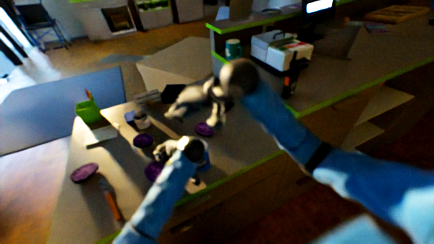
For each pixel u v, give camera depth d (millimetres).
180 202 638
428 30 1079
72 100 2628
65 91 2847
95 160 793
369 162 283
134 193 662
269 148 767
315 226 1198
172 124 931
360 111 885
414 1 4949
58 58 4005
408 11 1272
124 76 3104
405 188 221
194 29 4957
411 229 203
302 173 1064
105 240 568
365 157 308
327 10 1082
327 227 1190
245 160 731
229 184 725
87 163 746
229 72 305
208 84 369
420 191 198
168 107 1045
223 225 983
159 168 694
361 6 1458
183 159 428
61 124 2224
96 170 729
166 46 4090
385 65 835
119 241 345
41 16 4194
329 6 1078
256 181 829
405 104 1179
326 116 753
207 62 2022
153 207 377
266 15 1106
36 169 1745
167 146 531
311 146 396
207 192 675
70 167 777
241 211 980
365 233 145
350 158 322
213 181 673
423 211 191
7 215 1441
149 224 365
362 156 312
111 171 743
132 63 3506
